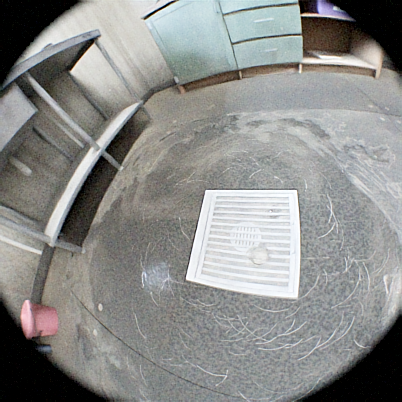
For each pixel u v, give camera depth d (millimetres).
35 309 370
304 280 303
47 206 743
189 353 284
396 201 263
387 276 193
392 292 162
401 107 371
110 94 1225
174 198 609
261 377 193
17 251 516
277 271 344
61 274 632
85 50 599
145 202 660
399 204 253
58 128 811
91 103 1049
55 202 681
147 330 353
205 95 1105
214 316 332
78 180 649
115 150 1166
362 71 610
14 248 499
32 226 654
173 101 1295
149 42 1181
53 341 374
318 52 813
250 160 574
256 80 994
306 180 444
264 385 175
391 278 183
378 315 155
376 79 561
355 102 528
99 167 1127
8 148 333
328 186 402
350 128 468
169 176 692
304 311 261
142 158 883
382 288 186
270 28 620
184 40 821
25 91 415
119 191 793
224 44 812
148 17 645
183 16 639
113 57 1121
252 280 362
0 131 243
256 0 458
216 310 341
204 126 823
